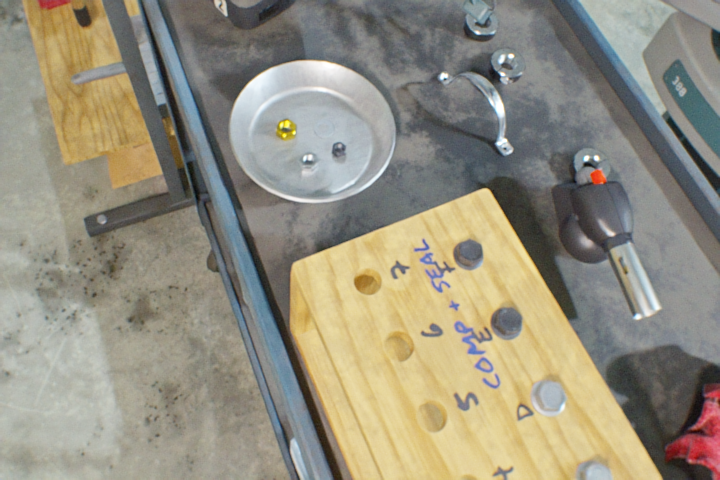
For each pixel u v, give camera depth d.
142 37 1.382
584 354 0.388
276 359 0.491
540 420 0.367
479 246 0.403
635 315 0.516
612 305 0.563
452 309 0.392
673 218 0.610
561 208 0.593
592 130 0.647
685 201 0.620
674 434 0.517
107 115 1.289
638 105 0.649
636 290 0.516
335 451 0.484
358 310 0.386
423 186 0.597
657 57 0.848
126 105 1.305
